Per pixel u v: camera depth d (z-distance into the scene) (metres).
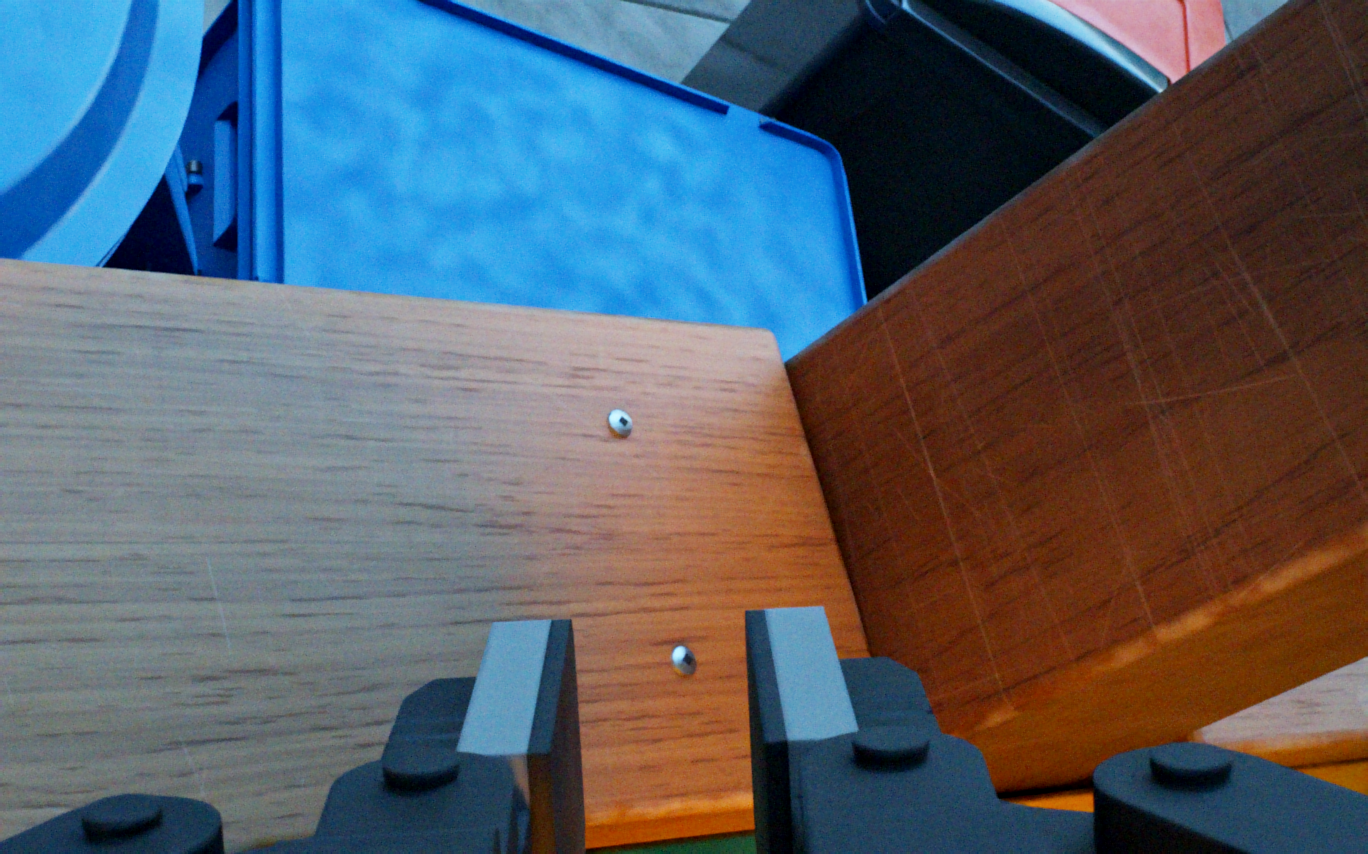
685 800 0.567
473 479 0.572
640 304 1.670
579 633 0.570
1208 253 0.552
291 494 0.533
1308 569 0.527
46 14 0.893
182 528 0.509
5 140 0.851
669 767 0.568
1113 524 0.573
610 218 1.694
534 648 0.168
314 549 0.530
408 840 0.113
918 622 0.628
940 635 0.620
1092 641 0.577
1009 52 1.921
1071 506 0.584
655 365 0.636
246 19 1.586
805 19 2.024
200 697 0.491
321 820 0.130
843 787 0.131
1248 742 0.733
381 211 1.545
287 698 0.506
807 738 0.143
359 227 1.525
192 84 0.960
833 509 0.658
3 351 0.501
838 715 0.147
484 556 0.562
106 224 0.896
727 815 0.586
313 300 0.566
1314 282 0.527
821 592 0.635
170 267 1.077
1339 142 0.523
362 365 0.566
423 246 1.555
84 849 0.127
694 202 1.767
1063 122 1.955
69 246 0.879
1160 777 0.128
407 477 0.558
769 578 0.625
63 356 0.510
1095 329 0.580
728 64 2.167
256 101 1.519
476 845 0.111
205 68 1.668
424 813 0.130
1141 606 0.564
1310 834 0.120
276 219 1.479
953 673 0.616
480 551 0.562
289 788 0.495
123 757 0.473
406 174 1.577
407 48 1.639
